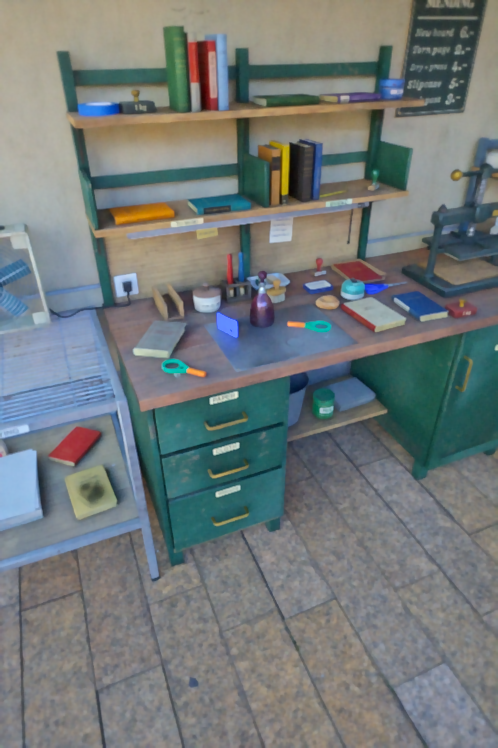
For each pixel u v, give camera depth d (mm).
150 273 1908
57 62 1497
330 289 1988
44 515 1703
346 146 1998
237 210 1691
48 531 1646
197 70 1426
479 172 1825
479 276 1973
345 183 2001
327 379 2627
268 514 1916
